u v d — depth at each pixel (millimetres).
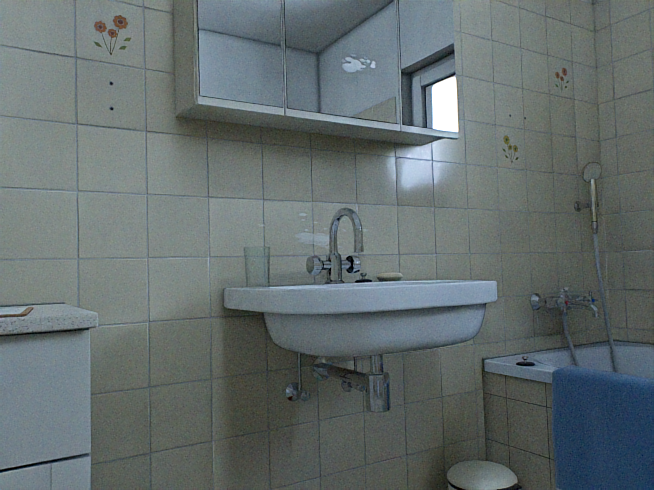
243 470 1430
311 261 1461
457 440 1813
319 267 1456
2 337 820
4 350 821
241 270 1459
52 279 1228
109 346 1280
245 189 1478
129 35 1345
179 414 1354
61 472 850
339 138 1643
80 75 1282
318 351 1138
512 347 1973
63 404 856
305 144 1581
